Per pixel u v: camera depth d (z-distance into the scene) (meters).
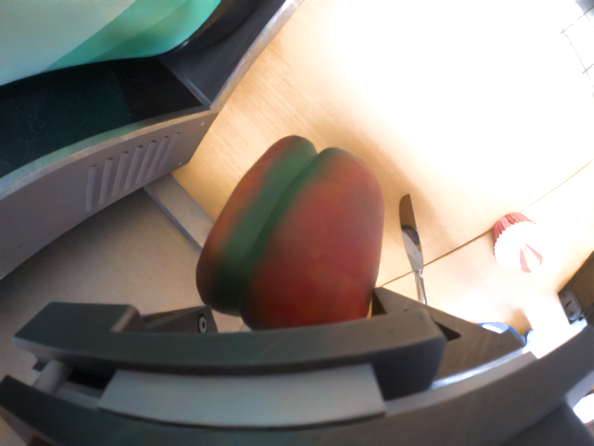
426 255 0.333
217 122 0.355
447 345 0.055
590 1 0.308
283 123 0.320
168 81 0.293
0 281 0.184
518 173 0.232
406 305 0.076
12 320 0.178
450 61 0.210
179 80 0.309
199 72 0.301
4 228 0.128
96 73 0.215
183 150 0.352
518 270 0.283
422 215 0.309
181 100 0.291
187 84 0.313
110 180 0.244
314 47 0.257
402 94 0.249
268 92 0.305
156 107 0.256
